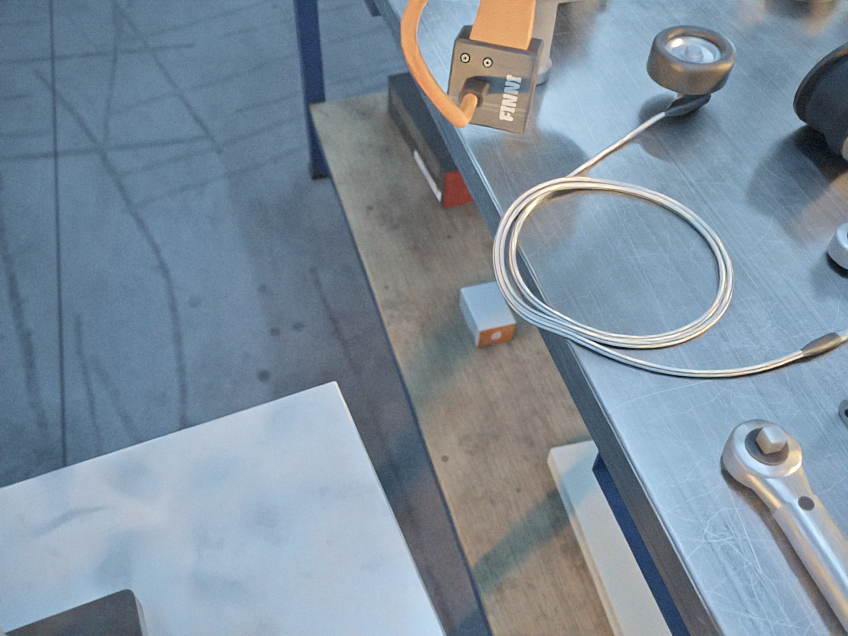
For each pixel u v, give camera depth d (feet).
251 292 5.295
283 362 4.944
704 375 1.487
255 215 5.752
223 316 5.162
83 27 7.224
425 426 3.910
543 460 3.806
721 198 1.808
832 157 1.907
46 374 4.850
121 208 5.768
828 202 1.807
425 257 4.621
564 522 3.609
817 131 1.968
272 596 1.330
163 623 1.298
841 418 1.445
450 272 4.552
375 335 5.092
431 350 4.202
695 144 1.927
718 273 1.663
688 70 1.877
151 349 4.984
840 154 1.878
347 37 7.214
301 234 5.642
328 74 6.853
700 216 1.769
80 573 1.347
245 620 1.304
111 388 4.796
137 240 5.571
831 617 1.219
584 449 3.716
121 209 5.761
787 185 1.840
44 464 4.469
